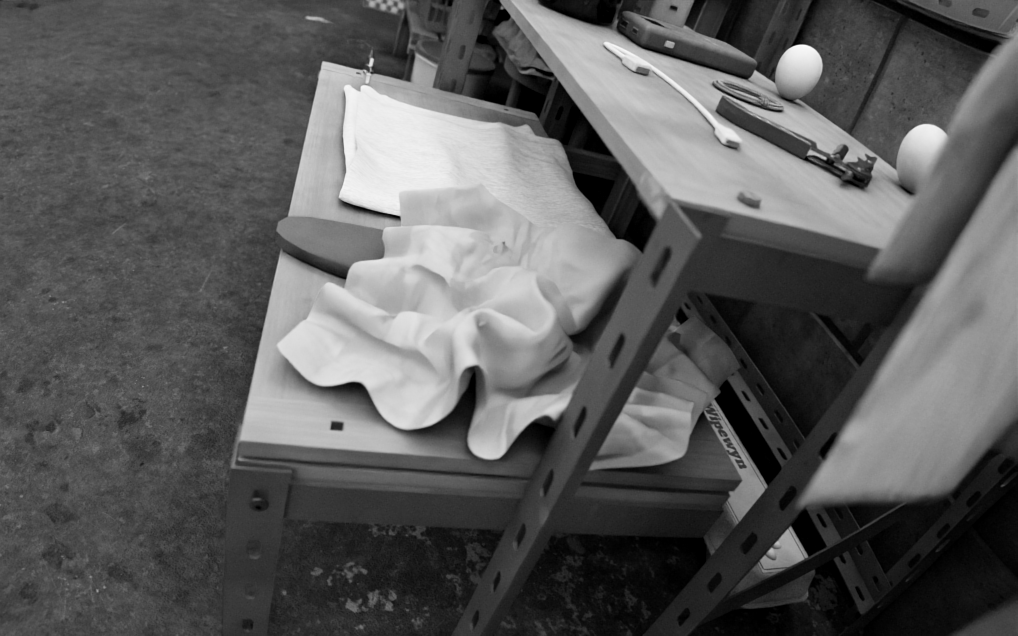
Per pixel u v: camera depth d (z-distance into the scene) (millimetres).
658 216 299
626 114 390
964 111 161
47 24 1469
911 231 185
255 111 1342
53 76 1226
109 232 872
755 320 968
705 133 410
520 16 586
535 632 583
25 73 1205
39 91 1155
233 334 785
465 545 639
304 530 600
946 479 191
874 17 795
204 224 955
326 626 531
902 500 194
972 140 167
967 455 184
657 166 323
